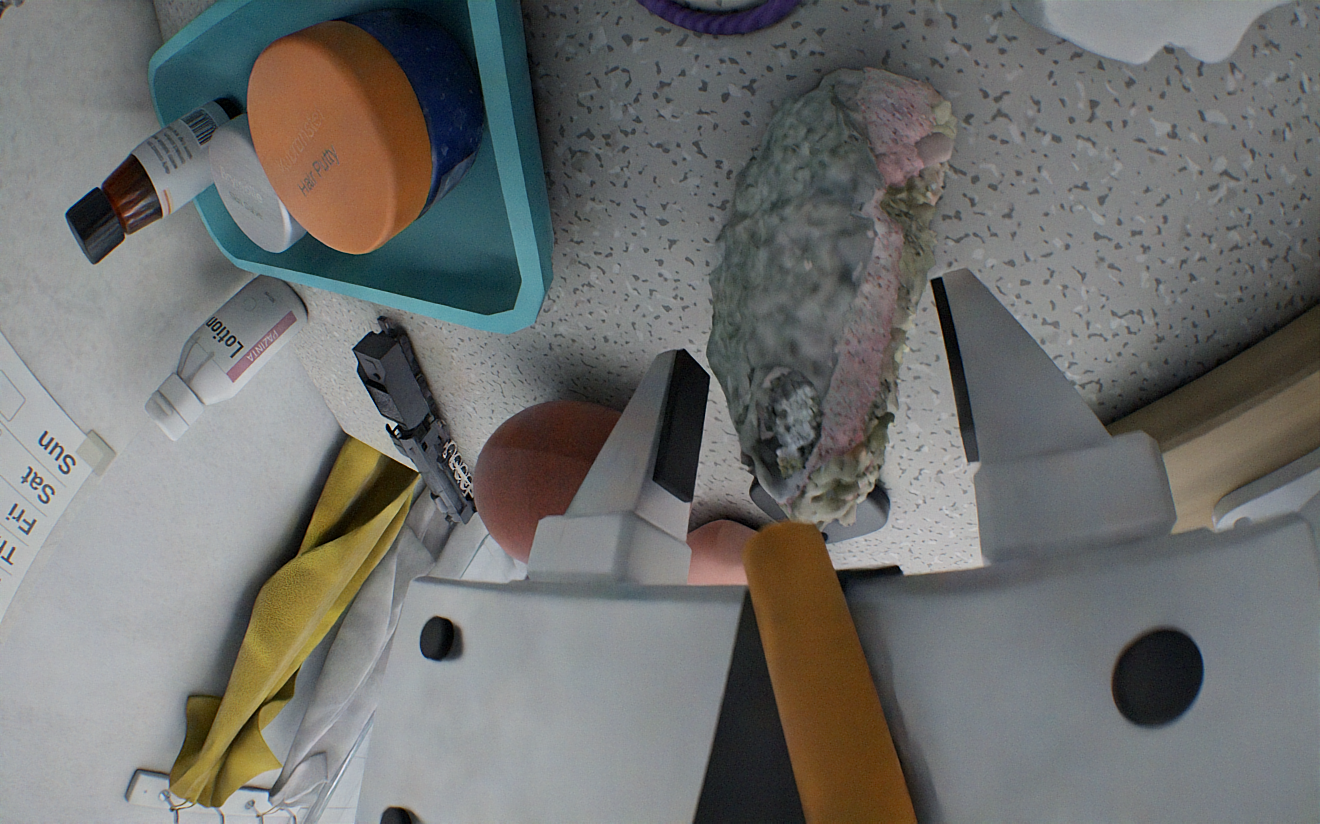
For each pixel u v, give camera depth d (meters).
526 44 0.091
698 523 0.218
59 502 0.132
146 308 0.169
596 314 0.148
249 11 0.082
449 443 0.255
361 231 0.099
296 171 0.092
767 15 0.070
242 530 0.672
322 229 0.104
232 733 0.553
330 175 0.089
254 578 0.713
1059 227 0.077
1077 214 0.073
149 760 0.450
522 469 0.144
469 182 0.122
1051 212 0.076
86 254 0.094
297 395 0.734
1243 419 0.063
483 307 0.134
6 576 0.096
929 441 0.132
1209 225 0.058
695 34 0.080
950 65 0.066
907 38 0.066
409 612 0.065
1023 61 0.059
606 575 0.072
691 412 0.093
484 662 0.052
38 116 0.071
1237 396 0.065
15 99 0.055
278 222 0.121
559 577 0.078
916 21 0.063
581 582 0.075
